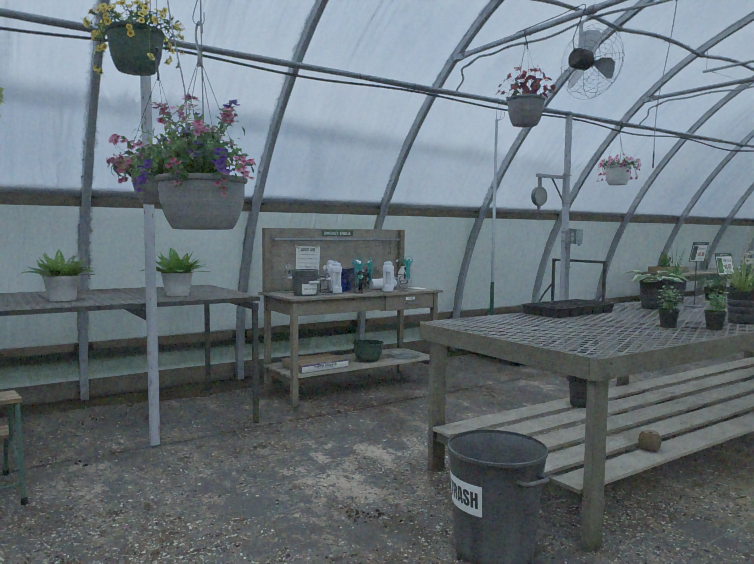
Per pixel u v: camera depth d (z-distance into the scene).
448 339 3.004
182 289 3.877
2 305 3.349
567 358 2.403
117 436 3.728
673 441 2.994
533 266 6.989
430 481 3.087
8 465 3.250
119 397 4.581
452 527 2.604
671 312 3.019
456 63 4.563
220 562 2.313
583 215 7.015
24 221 3.978
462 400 4.600
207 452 3.469
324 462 3.332
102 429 3.858
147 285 3.482
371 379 5.240
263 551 2.396
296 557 2.353
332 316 5.659
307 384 5.049
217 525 2.605
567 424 3.280
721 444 3.672
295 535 2.525
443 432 3.114
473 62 4.435
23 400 4.330
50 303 3.447
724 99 6.415
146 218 3.445
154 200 2.396
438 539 2.501
